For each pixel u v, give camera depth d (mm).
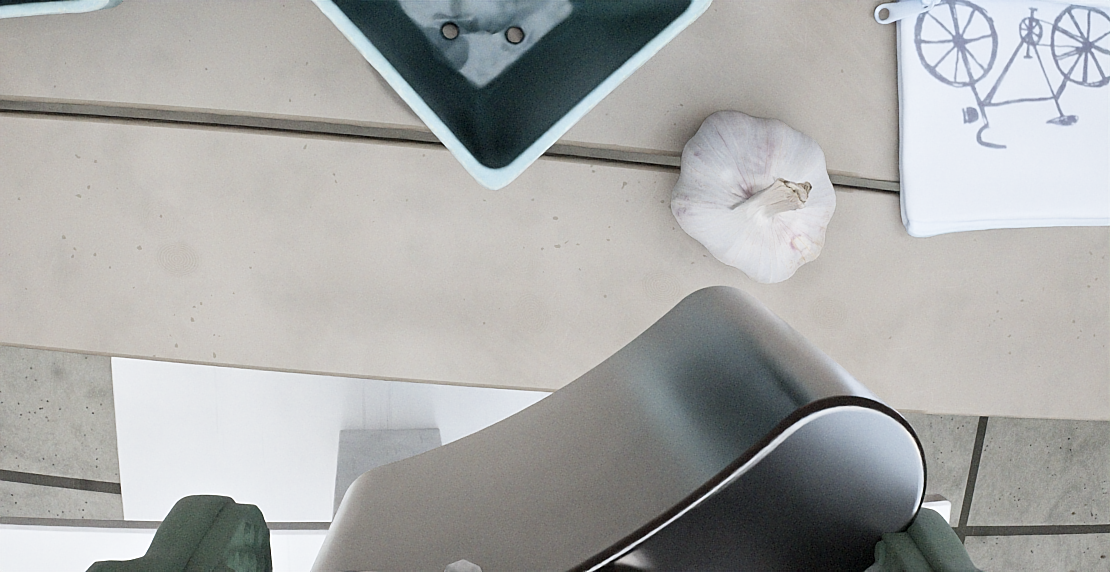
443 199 430
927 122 444
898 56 443
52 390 1150
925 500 487
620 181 438
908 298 463
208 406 1163
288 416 1176
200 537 133
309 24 413
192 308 423
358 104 420
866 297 460
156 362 1148
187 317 423
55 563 433
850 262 456
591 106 343
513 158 345
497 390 1203
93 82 404
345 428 1187
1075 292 474
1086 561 1366
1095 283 475
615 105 434
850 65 444
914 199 446
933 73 440
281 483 1186
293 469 1186
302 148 420
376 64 332
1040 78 449
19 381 1143
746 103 441
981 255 465
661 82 435
